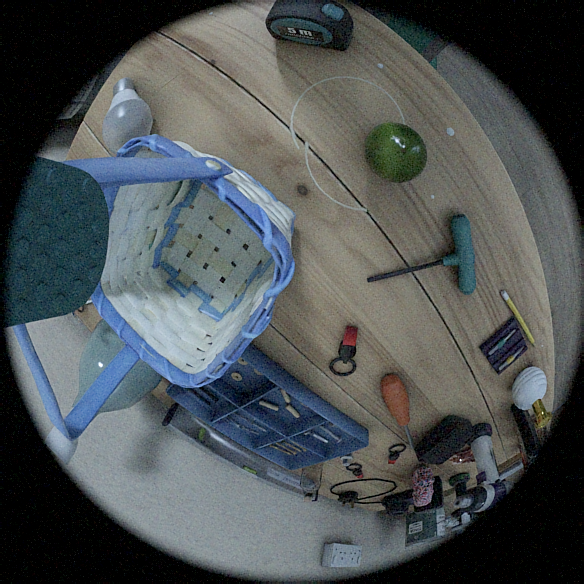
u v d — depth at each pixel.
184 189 0.221
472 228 0.227
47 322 0.338
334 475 0.493
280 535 0.423
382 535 0.609
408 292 0.272
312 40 0.151
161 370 0.220
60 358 0.332
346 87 0.187
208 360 0.233
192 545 0.280
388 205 0.235
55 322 0.356
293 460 0.458
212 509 0.379
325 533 0.500
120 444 0.341
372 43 0.157
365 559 0.478
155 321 0.248
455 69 0.592
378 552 0.529
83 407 0.151
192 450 0.453
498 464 0.458
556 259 0.836
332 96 0.194
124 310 0.228
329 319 0.301
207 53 0.178
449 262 0.235
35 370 0.064
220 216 0.261
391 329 0.296
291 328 0.315
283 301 0.299
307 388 0.352
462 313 0.272
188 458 0.433
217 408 0.414
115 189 0.154
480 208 0.216
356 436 0.354
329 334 0.311
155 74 0.190
